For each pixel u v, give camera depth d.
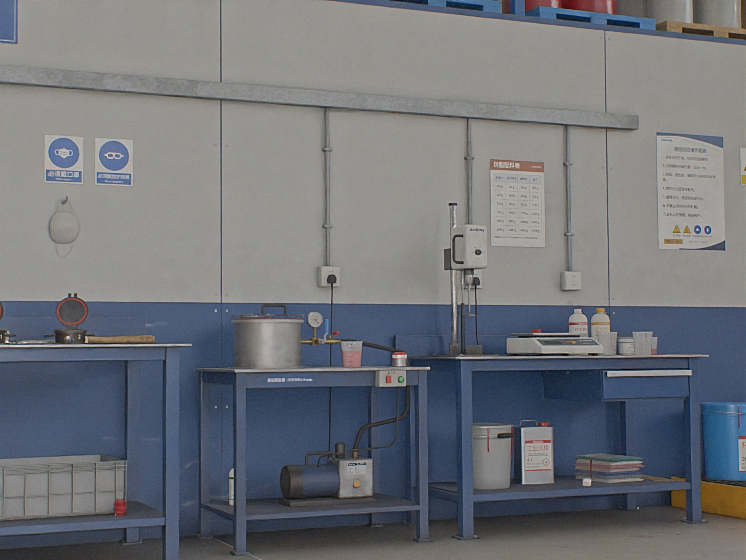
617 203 6.507
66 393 5.364
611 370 5.728
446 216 6.116
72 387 5.375
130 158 5.521
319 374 5.189
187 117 5.635
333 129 5.908
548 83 6.382
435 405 6.040
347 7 5.969
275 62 5.812
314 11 5.902
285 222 5.790
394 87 6.043
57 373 5.354
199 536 5.453
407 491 5.900
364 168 5.960
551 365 5.617
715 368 6.694
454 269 5.863
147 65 5.576
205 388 5.507
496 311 6.197
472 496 5.418
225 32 5.725
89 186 5.448
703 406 6.384
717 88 6.795
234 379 5.066
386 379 5.251
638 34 6.612
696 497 5.872
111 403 5.436
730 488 6.066
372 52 6.007
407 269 6.020
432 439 6.024
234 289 5.678
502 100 6.272
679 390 5.867
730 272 6.765
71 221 5.368
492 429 5.637
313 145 5.864
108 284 5.458
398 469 5.947
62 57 5.432
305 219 5.829
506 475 5.673
